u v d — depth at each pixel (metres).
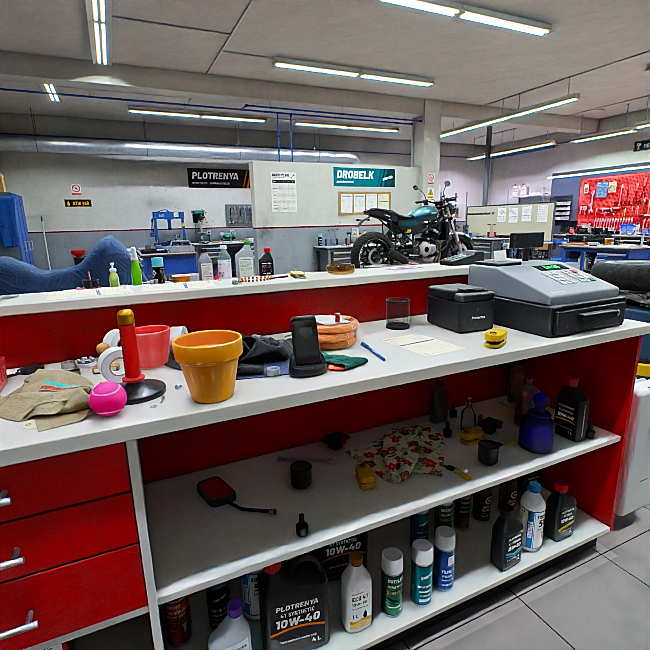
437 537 1.392
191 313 1.334
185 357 0.857
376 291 1.599
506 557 1.474
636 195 8.879
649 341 2.949
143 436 0.830
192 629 1.303
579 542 1.617
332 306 1.535
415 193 7.880
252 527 1.171
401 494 1.297
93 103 7.318
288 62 5.524
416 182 7.842
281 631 1.185
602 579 1.582
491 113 8.169
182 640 1.251
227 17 4.387
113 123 8.513
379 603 1.377
